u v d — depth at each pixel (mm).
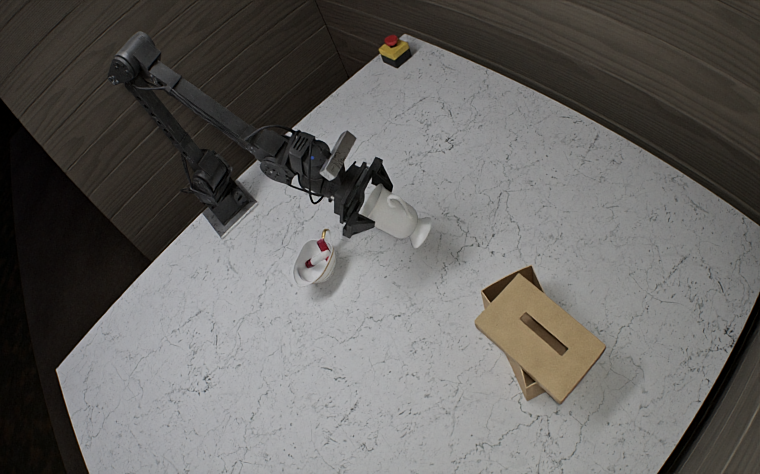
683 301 847
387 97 1439
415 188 1221
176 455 1025
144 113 2006
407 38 1576
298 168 955
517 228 1070
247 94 2316
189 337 1198
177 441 1045
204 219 1413
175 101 2082
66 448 2156
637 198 1004
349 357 1035
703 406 931
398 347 1012
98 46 1709
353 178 977
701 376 757
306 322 1115
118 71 932
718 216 905
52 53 1581
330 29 2397
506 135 1221
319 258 1126
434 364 968
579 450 781
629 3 965
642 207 989
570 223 1032
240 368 1103
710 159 1056
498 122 1252
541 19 1259
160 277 1348
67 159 1844
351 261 1166
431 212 1168
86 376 1243
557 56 1316
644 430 753
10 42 1425
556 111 1212
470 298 1019
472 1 1439
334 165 885
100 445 1100
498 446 838
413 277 1090
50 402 2367
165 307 1280
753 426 374
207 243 1355
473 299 1016
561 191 1082
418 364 978
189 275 1313
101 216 3110
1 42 1396
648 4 919
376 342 1034
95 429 1133
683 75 969
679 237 919
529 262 1017
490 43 1526
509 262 1033
